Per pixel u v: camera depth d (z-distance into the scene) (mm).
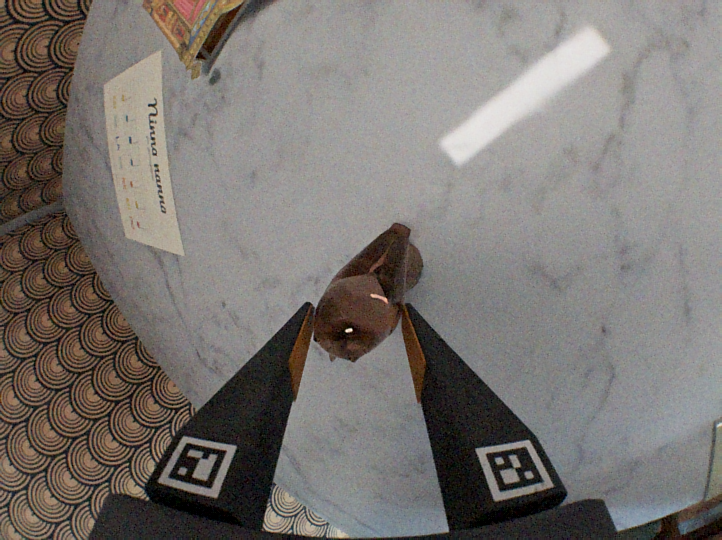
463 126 169
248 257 297
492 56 142
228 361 415
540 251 181
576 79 126
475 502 55
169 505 53
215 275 336
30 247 456
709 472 148
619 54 105
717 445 135
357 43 169
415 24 150
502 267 197
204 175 277
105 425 441
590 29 106
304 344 148
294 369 123
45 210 503
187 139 267
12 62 190
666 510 201
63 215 556
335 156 214
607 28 100
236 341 378
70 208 534
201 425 75
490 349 228
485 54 143
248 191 261
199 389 535
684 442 166
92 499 330
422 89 169
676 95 95
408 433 316
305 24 174
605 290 168
